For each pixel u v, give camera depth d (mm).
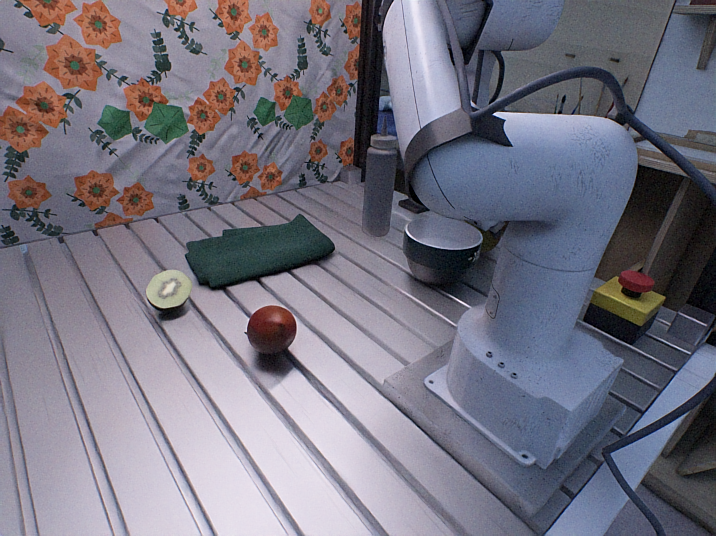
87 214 754
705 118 1355
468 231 693
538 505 353
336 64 942
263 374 486
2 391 454
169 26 712
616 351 560
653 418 468
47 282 619
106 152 732
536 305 358
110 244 728
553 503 373
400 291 659
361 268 722
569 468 384
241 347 523
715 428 1447
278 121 912
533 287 353
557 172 293
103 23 656
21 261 664
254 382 491
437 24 331
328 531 341
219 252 696
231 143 866
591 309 599
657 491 1379
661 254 1290
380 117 2022
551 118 304
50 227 726
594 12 1500
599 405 423
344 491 383
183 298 564
